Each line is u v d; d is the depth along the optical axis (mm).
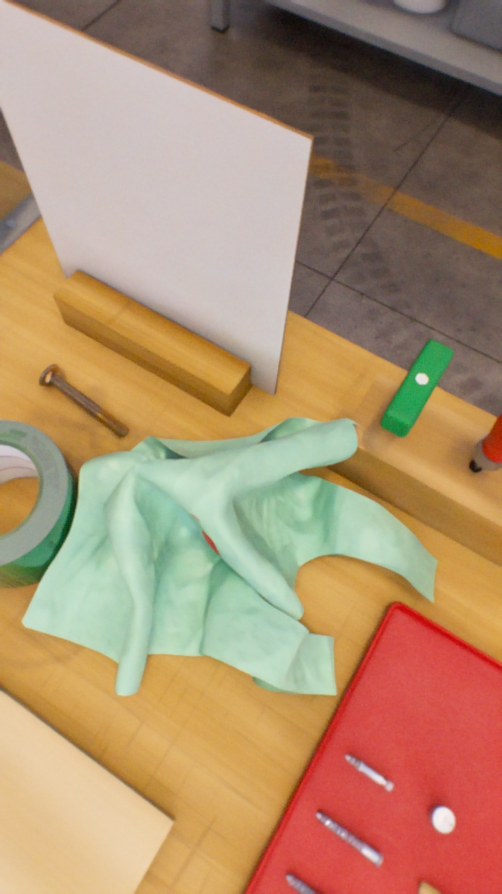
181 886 393
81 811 396
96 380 552
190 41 2034
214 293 458
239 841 404
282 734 432
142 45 2019
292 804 402
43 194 482
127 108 352
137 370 558
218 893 392
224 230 391
